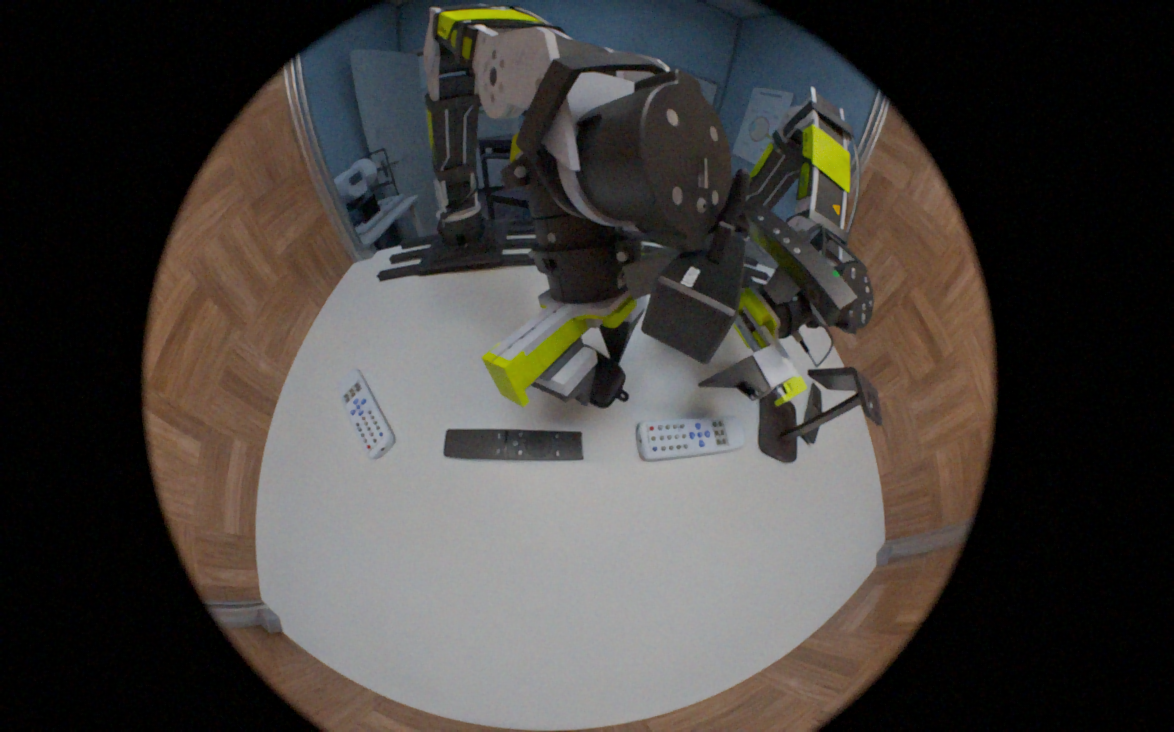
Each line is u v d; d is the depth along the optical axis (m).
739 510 0.251
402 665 0.119
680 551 0.229
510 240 0.468
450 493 0.249
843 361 0.410
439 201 0.340
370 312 0.379
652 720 0.091
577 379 0.158
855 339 0.361
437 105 0.138
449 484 0.254
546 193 0.102
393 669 0.110
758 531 0.235
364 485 0.236
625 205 0.070
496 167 2.531
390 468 0.253
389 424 0.281
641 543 0.235
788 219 0.180
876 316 0.278
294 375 0.298
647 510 0.254
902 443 0.197
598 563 0.223
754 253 0.861
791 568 0.199
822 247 0.121
